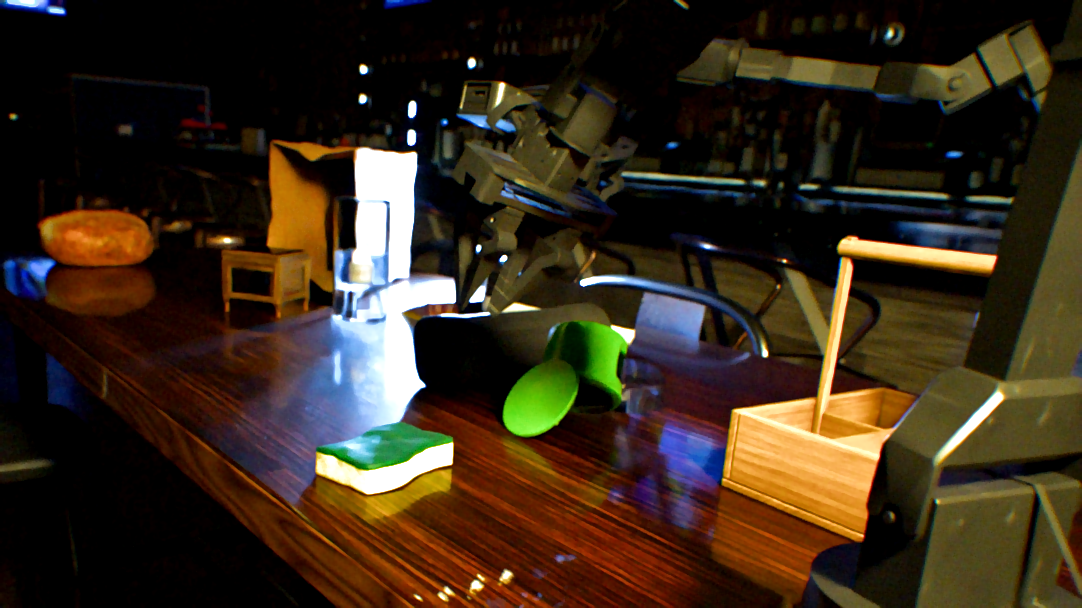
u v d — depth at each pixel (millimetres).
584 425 972
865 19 5233
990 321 393
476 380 1071
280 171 1661
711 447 922
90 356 1158
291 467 801
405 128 8740
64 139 9631
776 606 600
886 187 4855
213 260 2059
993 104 4985
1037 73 822
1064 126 361
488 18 7822
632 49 612
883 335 2432
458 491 767
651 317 1634
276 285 1435
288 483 764
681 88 6643
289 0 11319
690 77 936
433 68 8855
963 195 4386
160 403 967
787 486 755
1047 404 395
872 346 2460
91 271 1803
